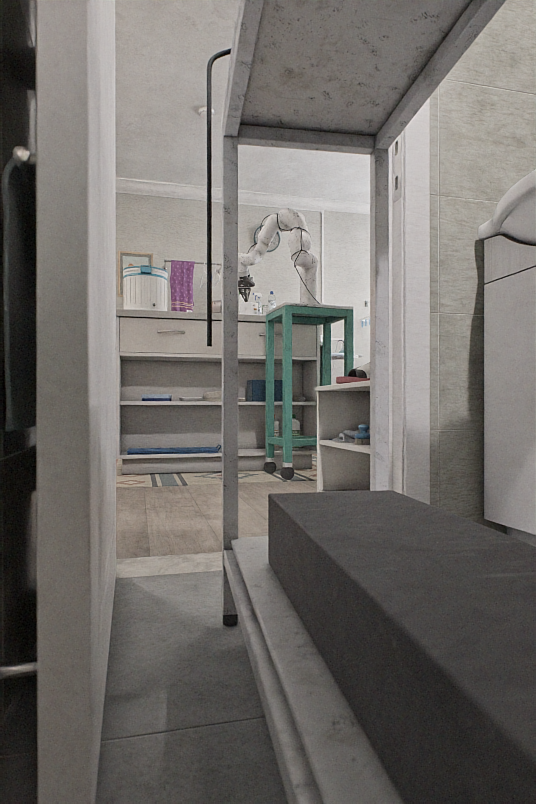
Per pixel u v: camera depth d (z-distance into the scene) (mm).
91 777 435
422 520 567
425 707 265
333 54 714
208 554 1303
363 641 355
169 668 743
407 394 1305
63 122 419
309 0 619
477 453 1371
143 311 2843
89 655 426
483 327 1375
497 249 1292
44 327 416
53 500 418
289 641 497
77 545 423
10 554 639
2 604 604
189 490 2347
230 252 882
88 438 425
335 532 513
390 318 1359
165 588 1072
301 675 434
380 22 655
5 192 545
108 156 787
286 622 541
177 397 3174
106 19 729
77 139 422
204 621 906
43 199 416
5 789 507
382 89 792
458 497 1358
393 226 1355
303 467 3137
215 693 678
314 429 3147
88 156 425
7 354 544
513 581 368
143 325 2860
